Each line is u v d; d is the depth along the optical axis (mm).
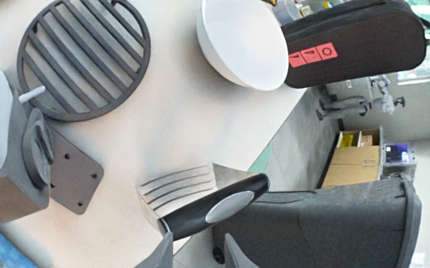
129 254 203
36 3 117
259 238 855
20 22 106
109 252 186
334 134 2966
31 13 116
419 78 1642
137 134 231
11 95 53
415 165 1520
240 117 354
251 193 186
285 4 449
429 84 1529
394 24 187
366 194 614
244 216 955
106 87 205
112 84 210
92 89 193
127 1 199
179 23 277
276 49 346
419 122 1943
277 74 329
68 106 159
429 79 1518
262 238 840
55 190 147
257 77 335
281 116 446
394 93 2106
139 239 217
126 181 217
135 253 209
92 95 193
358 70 322
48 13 136
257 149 380
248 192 184
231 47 335
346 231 508
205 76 307
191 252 1087
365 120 2752
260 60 355
